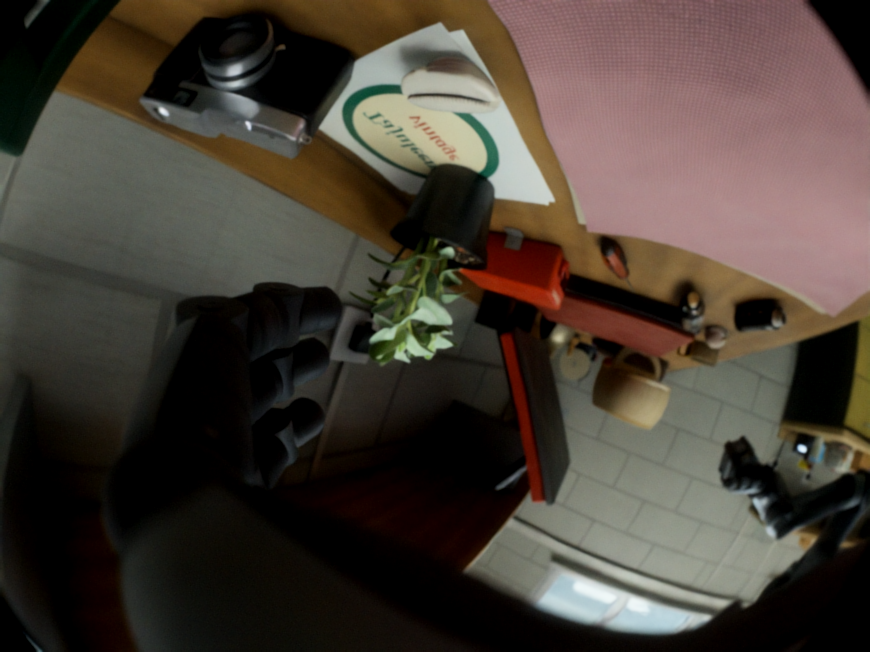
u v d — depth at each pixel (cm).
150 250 21.7
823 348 57.3
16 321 10.0
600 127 15.0
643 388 64.8
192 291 26.8
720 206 14.3
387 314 53.5
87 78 8.2
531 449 47.6
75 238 14.6
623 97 11.6
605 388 77.5
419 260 52.4
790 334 20.4
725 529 89.4
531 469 46.8
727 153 9.9
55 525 10.0
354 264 44.3
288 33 13.5
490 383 107.8
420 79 13.8
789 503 17.4
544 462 45.5
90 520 15.1
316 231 37.3
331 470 53.4
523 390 50.5
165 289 24.3
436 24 11.8
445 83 13.6
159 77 11.1
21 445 7.5
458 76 12.9
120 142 15.2
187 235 24.6
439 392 78.2
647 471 129.5
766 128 6.2
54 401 14.5
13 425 6.8
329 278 41.4
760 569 59.4
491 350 98.6
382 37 13.8
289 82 14.3
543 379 60.9
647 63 8.4
